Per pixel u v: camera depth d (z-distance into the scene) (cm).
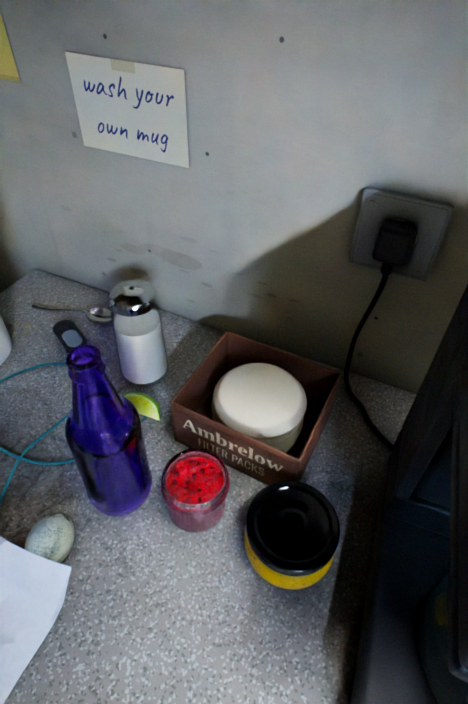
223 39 42.4
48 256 74.5
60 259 73.6
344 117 42.1
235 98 45.3
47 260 75.3
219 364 57.5
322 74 40.7
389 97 39.6
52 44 50.3
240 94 44.9
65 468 50.1
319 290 55.6
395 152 42.1
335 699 36.0
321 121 43.2
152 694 36.0
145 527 45.5
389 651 35.2
